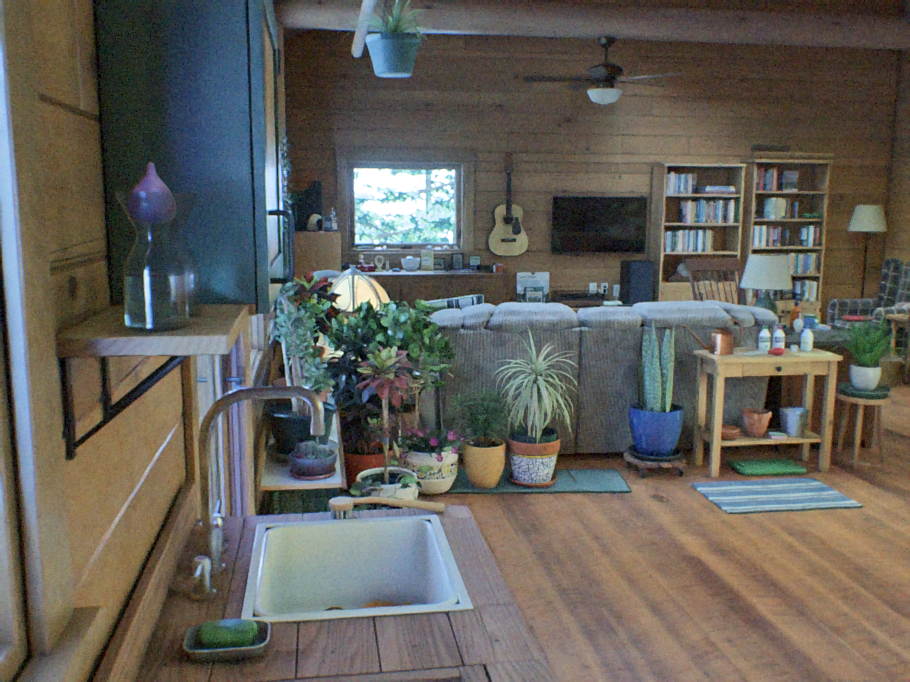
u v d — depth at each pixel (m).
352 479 4.732
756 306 6.005
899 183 9.072
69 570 0.953
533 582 3.707
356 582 1.866
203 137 1.233
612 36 6.998
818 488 4.933
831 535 4.254
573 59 8.516
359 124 8.303
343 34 8.151
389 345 4.879
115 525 1.259
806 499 4.751
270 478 3.470
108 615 1.207
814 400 5.659
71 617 0.956
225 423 2.889
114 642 1.181
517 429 5.067
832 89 8.972
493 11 6.748
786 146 8.718
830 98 8.984
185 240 1.252
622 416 5.425
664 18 6.957
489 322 5.173
